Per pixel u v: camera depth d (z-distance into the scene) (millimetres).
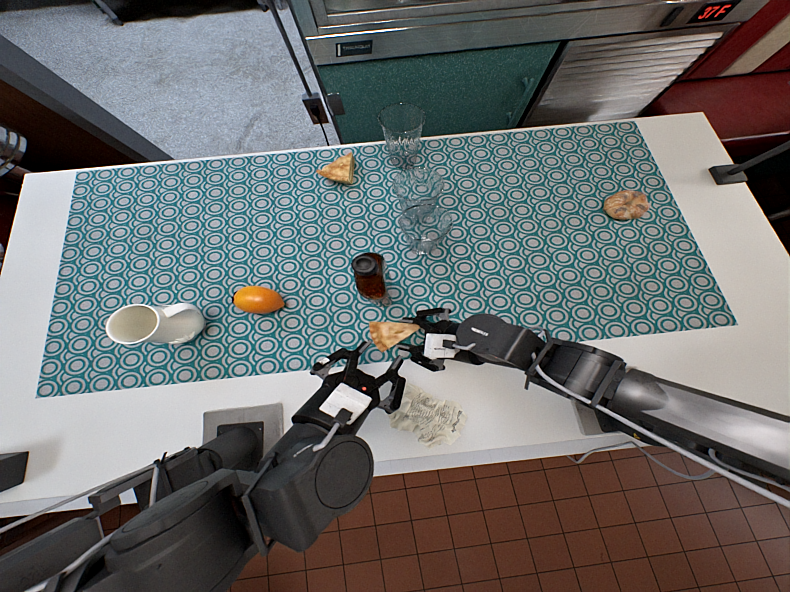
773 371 453
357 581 950
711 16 500
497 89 609
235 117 1513
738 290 490
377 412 443
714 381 449
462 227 530
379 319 483
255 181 564
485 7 445
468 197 547
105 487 270
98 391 455
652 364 458
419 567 958
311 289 499
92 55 1656
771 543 965
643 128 590
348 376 313
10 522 974
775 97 932
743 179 539
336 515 162
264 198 552
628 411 197
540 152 575
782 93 936
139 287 504
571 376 226
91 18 1746
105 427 441
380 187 556
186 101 1549
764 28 789
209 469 329
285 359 466
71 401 453
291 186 559
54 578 129
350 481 179
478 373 457
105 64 1634
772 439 149
